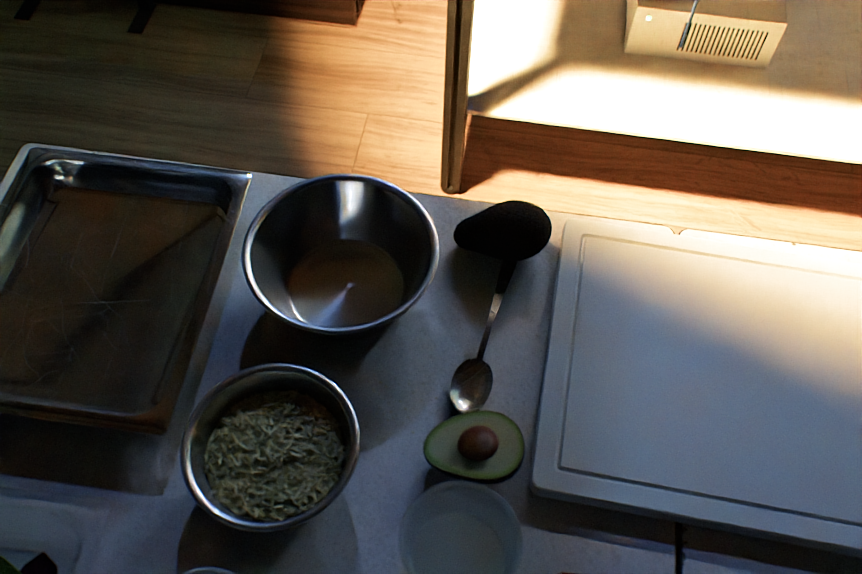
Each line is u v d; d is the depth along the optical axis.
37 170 0.942
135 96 2.080
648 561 0.748
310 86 2.107
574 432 0.794
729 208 1.910
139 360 0.851
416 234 0.876
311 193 0.888
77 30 2.210
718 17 1.729
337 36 2.210
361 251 0.929
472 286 0.907
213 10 2.248
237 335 0.869
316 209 0.902
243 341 0.866
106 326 0.872
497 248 0.887
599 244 0.915
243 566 0.741
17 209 0.918
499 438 0.770
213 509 0.703
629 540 0.758
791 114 1.751
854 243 1.860
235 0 2.206
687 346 0.846
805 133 1.722
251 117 2.046
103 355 0.854
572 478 0.769
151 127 2.024
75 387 0.834
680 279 0.891
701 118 1.741
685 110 1.753
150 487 0.780
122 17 2.240
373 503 0.774
